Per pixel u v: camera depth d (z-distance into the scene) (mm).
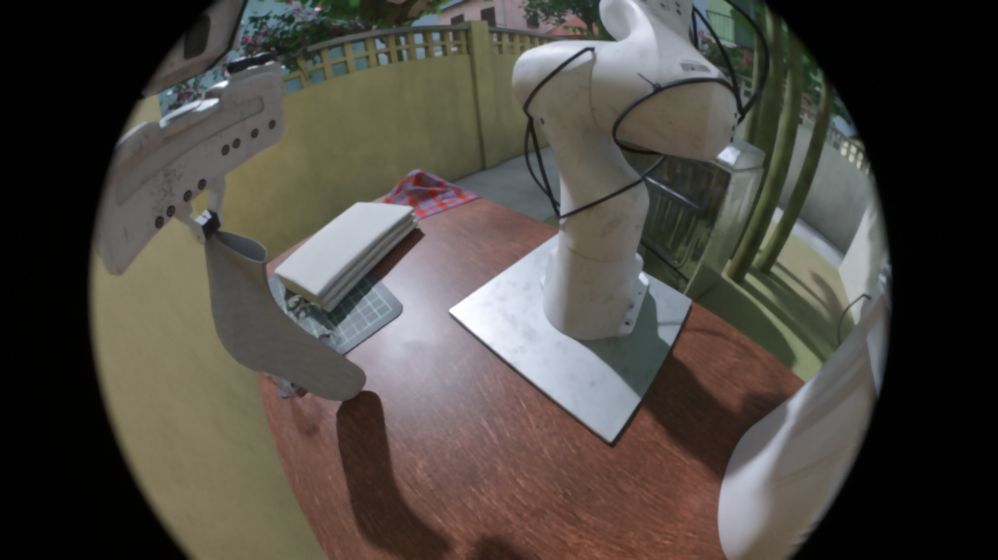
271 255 1779
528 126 325
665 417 299
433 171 2587
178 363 224
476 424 331
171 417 149
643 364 353
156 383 147
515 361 383
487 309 457
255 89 108
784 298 1243
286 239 1830
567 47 183
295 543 214
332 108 1555
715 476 217
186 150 77
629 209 255
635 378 339
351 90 1570
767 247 1370
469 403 353
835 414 67
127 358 98
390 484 274
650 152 225
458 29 1768
